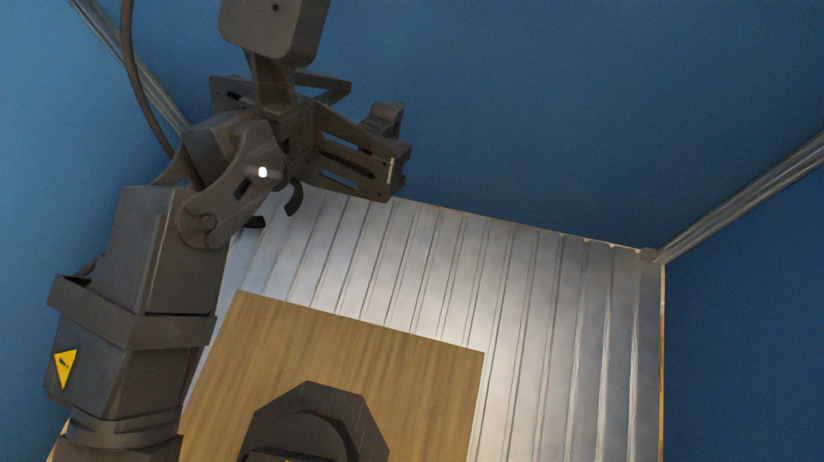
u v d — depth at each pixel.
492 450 0.607
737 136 0.455
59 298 0.210
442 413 0.620
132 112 0.631
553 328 0.678
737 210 0.541
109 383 0.186
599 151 0.531
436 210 0.768
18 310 0.528
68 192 0.559
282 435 0.540
